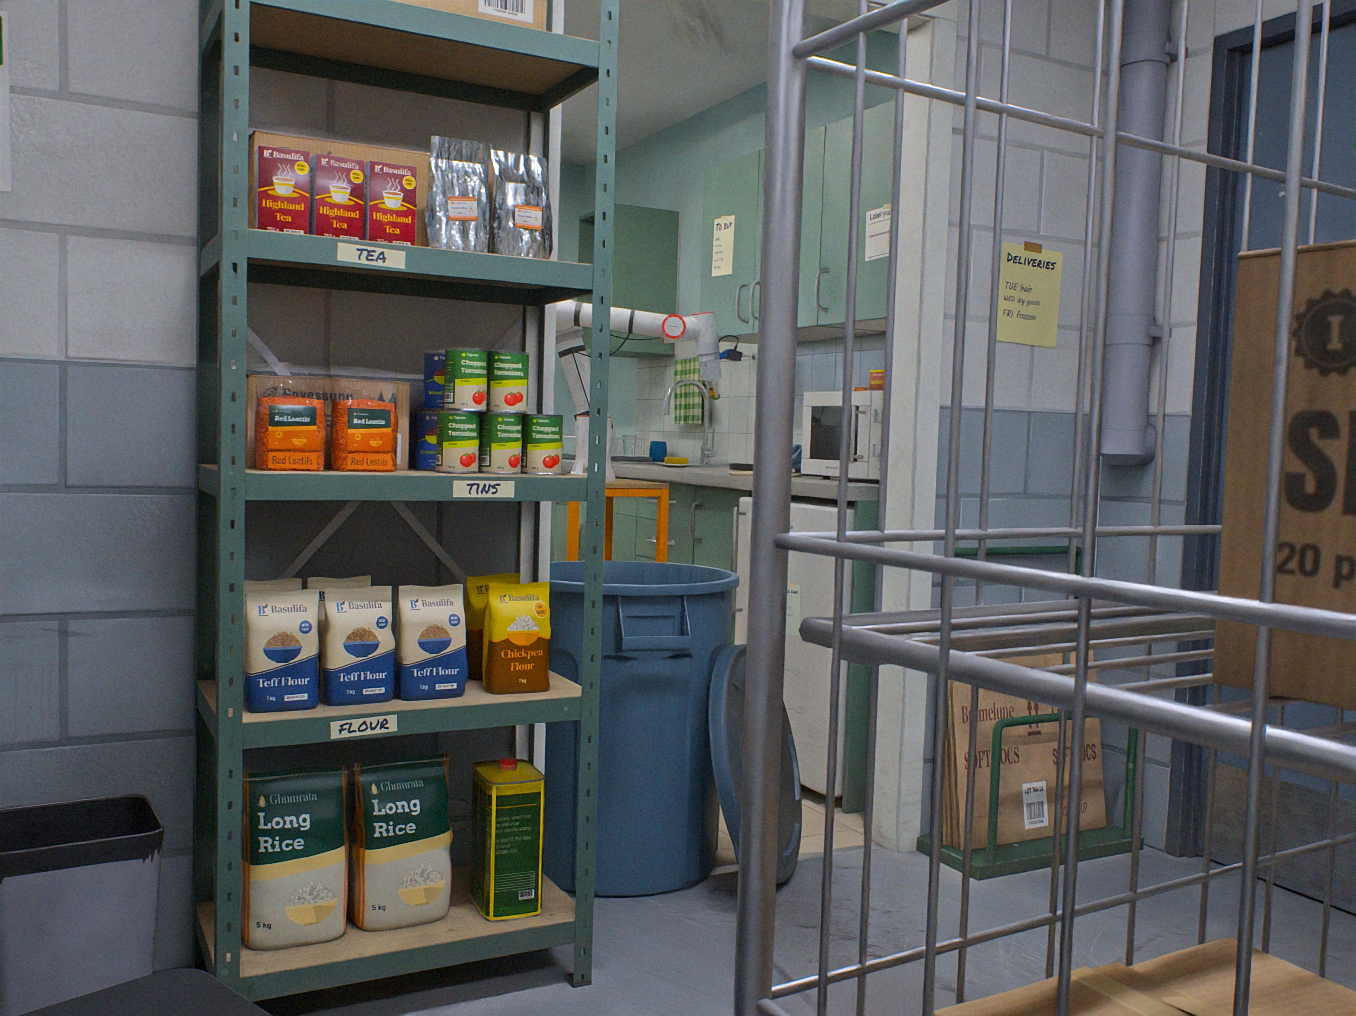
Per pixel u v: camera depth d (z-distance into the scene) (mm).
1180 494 3034
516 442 2146
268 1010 2102
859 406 3494
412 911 2158
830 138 3809
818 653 3363
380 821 2124
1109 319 3067
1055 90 3094
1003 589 3132
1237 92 2925
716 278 4456
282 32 2089
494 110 2408
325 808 2080
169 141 2135
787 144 710
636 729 2630
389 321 2339
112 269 2107
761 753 733
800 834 2919
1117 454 3055
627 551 4557
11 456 2056
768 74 718
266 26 2060
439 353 2203
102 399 2114
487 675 2179
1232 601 471
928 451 2965
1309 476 523
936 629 784
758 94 4822
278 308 2241
